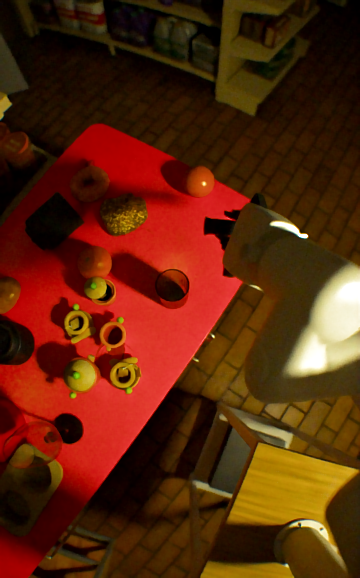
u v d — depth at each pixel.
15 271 0.752
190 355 0.689
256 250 0.329
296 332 0.255
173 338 0.699
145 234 0.758
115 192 0.790
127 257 0.747
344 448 1.393
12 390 0.684
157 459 1.430
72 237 0.766
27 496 0.581
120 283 0.733
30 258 0.758
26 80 1.962
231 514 0.583
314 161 1.772
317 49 2.038
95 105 1.944
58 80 2.035
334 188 1.724
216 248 0.743
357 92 1.914
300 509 0.576
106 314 0.717
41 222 0.673
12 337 0.630
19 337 0.643
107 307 0.721
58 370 0.692
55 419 0.666
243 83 1.759
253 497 0.590
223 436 1.306
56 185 0.805
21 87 1.987
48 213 0.675
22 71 1.886
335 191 1.719
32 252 0.762
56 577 1.073
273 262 0.301
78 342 0.705
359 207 1.690
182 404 1.488
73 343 0.705
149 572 1.284
